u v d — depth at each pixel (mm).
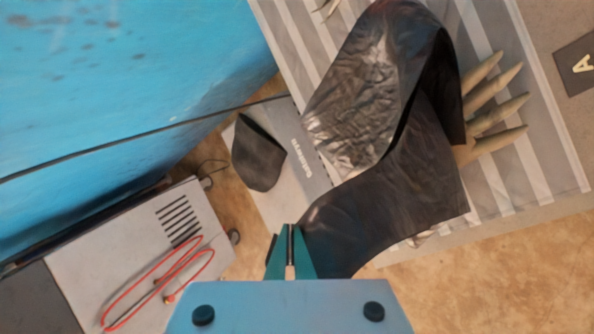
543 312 1188
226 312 80
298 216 1027
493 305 1274
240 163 1040
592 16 312
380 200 235
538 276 1158
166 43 621
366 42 422
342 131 475
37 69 466
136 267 1340
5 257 1458
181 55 707
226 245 1751
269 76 1416
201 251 1586
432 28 307
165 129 533
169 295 1348
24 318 1017
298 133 1082
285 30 480
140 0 467
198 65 816
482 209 418
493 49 360
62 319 1092
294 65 490
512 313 1246
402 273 1438
